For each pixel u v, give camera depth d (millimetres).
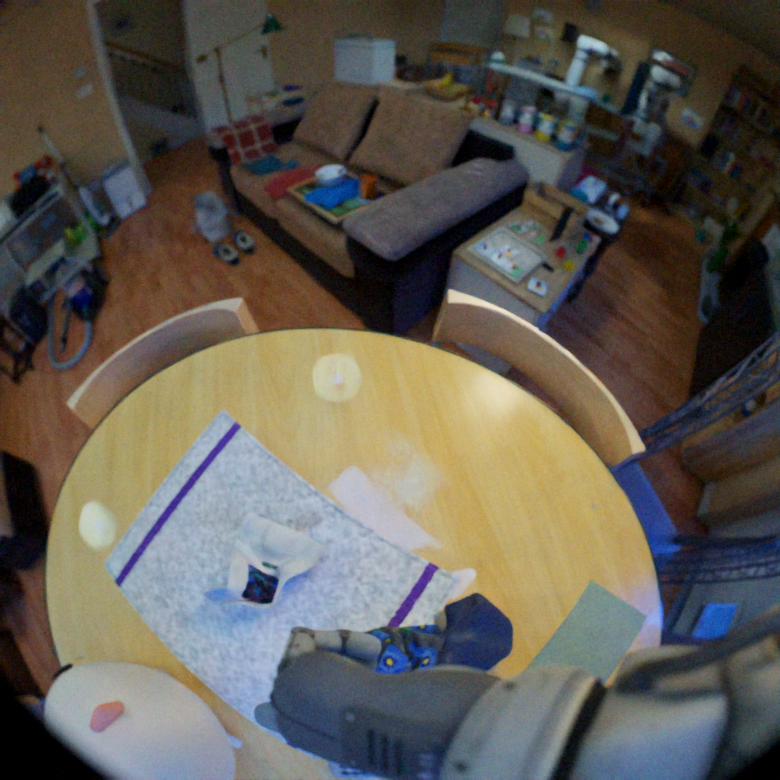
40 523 607
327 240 1238
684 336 1709
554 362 626
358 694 60
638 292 1894
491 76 1236
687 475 1169
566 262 1138
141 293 1544
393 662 268
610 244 1399
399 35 3074
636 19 1819
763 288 1035
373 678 68
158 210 2070
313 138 1630
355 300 1418
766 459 798
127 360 520
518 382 1430
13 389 978
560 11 2296
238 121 1536
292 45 2320
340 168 1398
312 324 1521
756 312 1035
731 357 1115
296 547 368
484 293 1179
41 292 1305
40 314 1234
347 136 1558
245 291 1609
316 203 1259
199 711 137
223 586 284
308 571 358
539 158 1326
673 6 1417
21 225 942
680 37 1633
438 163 1329
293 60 2468
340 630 119
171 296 1550
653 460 1222
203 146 2859
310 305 1587
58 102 955
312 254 1458
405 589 358
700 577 817
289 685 62
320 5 2129
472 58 2509
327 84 1587
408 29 3076
